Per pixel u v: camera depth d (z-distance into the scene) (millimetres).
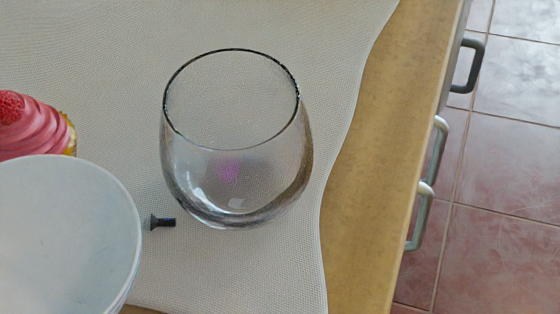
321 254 455
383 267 449
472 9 1871
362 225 467
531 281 1427
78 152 507
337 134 509
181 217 473
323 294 438
